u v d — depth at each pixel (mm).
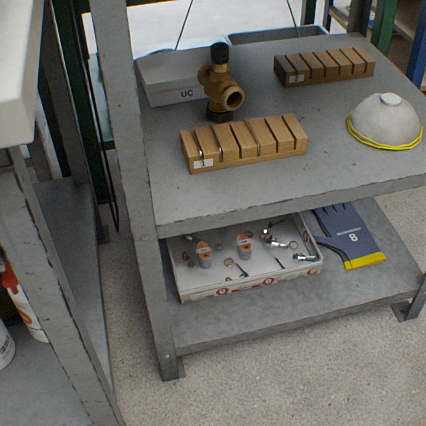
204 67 842
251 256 1081
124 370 1025
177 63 908
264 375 1009
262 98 909
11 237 435
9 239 436
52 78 948
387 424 919
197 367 1027
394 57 1450
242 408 959
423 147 797
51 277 484
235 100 819
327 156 784
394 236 1111
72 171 1115
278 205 719
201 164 752
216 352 1051
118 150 582
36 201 452
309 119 858
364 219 1152
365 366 1013
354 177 747
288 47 1054
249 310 984
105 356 830
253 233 1128
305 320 972
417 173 750
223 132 779
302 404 960
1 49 350
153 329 859
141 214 662
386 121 780
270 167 768
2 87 309
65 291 519
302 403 962
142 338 1080
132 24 2240
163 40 2105
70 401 772
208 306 994
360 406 950
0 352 788
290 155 783
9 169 382
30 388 788
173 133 839
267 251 1089
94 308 901
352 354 1035
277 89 931
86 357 599
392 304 1117
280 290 1016
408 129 783
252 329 953
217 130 784
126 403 972
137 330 1095
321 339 1064
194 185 744
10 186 396
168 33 2154
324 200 736
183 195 729
